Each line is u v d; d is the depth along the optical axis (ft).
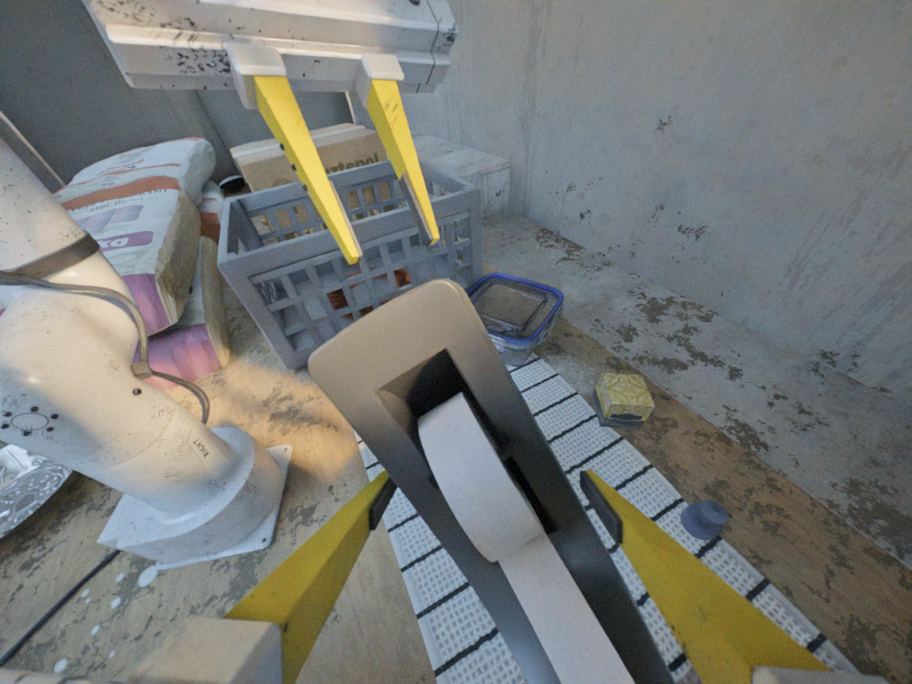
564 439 1.367
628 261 2.237
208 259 2.477
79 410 0.734
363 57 0.442
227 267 1.357
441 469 0.311
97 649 1.022
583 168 2.269
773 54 1.266
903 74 1.039
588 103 2.008
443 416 0.353
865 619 0.899
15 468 1.515
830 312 1.437
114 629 1.055
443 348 0.324
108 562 1.206
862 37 1.079
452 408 0.358
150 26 0.342
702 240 1.780
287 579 0.207
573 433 1.382
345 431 1.518
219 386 1.819
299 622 0.190
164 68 0.369
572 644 0.319
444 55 0.517
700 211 1.734
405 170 0.455
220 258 1.364
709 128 1.530
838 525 1.061
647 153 1.835
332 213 0.394
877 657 0.846
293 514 1.265
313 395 1.700
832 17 1.115
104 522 1.318
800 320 1.540
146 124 4.108
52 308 0.797
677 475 1.225
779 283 1.556
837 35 1.120
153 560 1.195
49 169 3.926
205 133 4.415
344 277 1.630
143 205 2.216
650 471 1.236
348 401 0.321
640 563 0.252
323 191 0.394
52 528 1.322
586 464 1.280
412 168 0.454
